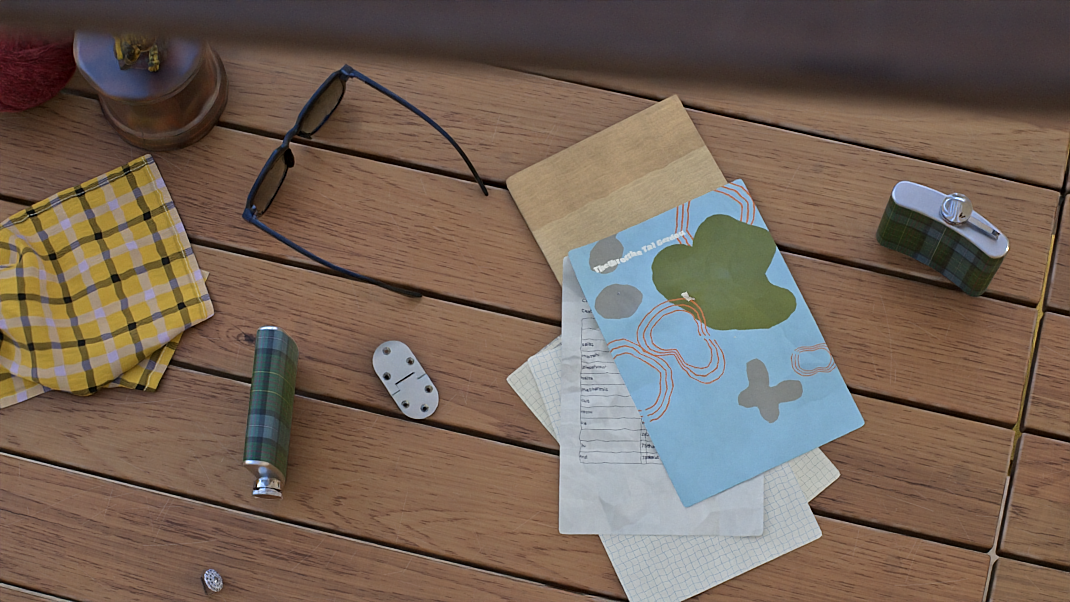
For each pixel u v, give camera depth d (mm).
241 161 1756
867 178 1742
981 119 1754
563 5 177
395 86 1770
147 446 1696
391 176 1750
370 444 1693
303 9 177
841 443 1686
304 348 1714
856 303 1715
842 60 175
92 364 1695
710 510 1673
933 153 1747
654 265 1720
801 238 1730
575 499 1677
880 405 1694
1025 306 1713
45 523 1681
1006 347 1704
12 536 1679
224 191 1749
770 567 1662
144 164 1755
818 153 1749
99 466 1692
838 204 1737
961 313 1712
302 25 177
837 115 1757
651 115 1755
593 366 1701
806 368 1701
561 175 1743
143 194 1749
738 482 1677
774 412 1692
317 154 1756
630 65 176
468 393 1702
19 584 1670
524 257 1730
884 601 1653
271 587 1665
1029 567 1658
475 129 1759
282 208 1745
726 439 1686
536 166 1746
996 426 1688
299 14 177
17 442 1698
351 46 178
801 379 1699
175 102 1688
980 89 174
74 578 1669
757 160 1748
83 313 1715
